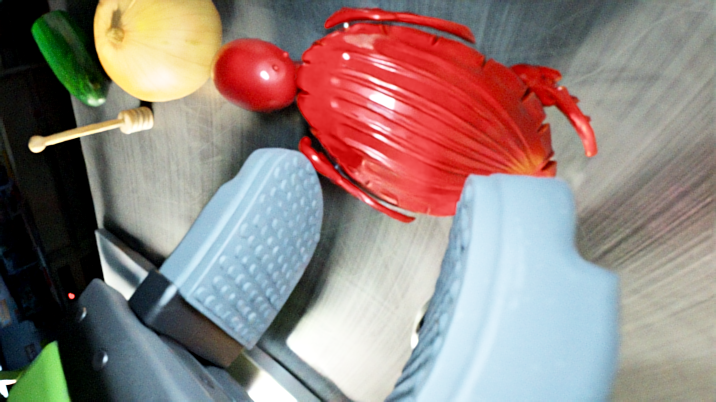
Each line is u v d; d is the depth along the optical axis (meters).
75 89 0.212
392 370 0.054
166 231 0.250
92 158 0.340
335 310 0.100
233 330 0.054
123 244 0.351
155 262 0.297
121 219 0.337
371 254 0.071
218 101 0.129
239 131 0.126
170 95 0.123
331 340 0.104
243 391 0.055
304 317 0.125
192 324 0.053
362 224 0.073
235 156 0.138
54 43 0.190
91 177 0.372
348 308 0.090
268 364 0.157
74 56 0.191
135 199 0.281
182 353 0.051
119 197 0.316
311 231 0.053
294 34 0.060
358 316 0.083
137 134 0.224
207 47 0.088
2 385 6.099
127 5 0.087
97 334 0.051
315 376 0.119
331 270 0.099
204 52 0.090
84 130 0.181
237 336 0.056
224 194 0.052
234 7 0.078
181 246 0.055
